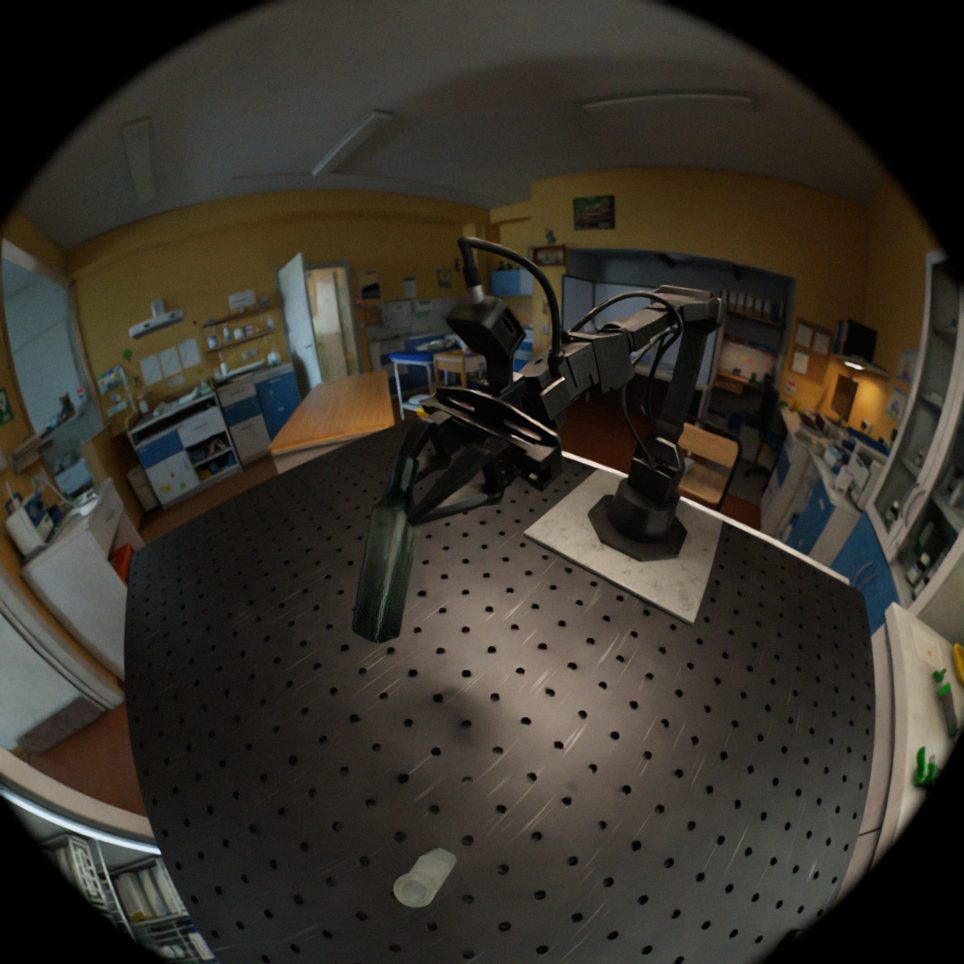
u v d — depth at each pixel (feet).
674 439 1.526
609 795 0.770
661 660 1.198
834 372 4.643
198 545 2.030
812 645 0.989
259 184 5.408
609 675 1.188
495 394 0.816
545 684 1.196
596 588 1.600
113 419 6.462
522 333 0.701
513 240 13.296
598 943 0.284
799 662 0.950
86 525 2.260
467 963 0.278
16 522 1.342
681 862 0.466
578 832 0.675
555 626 1.434
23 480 1.828
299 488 2.646
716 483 4.563
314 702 1.136
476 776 0.898
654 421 1.561
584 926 0.359
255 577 1.759
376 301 12.150
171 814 0.536
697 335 1.255
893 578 1.131
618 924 0.333
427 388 15.336
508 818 0.756
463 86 2.779
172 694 1.029
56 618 1.918
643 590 1.510
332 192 7.597
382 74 2.117
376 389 6.260
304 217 8.060
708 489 4.423
